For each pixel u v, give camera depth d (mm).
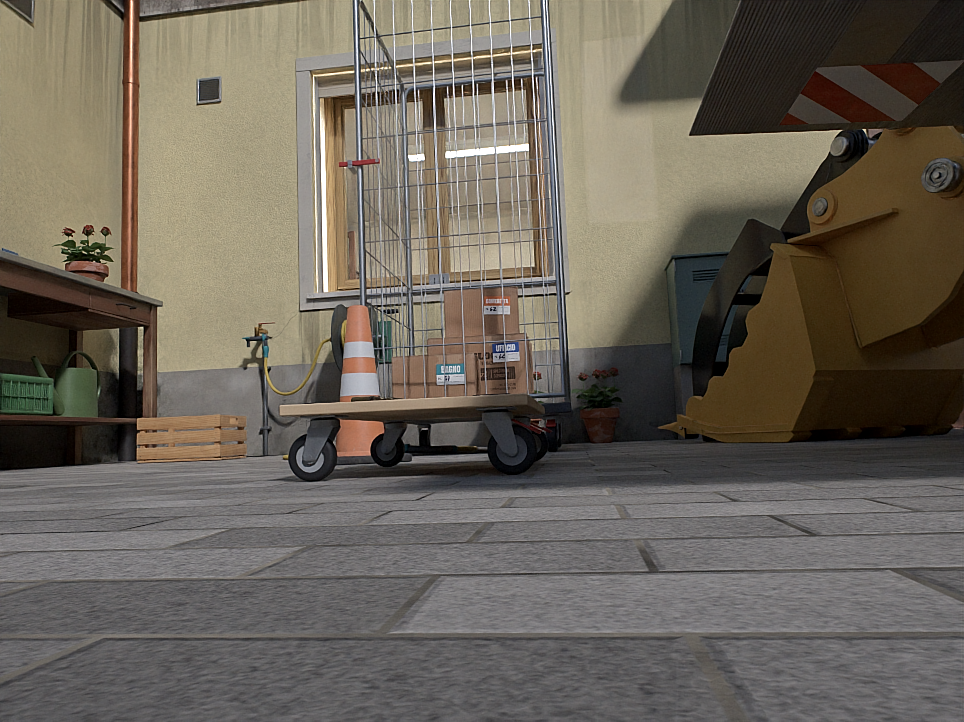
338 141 4512
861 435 2589
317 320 4149
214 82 4384
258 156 4304
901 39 1450
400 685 187
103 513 737
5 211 3441
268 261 4228
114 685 196
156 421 3289
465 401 1099
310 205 4210
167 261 4321
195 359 4233
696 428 2780
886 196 2220
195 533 534
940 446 1546
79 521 663
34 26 3701
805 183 3834
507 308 2887
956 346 2480
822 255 2402
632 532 447
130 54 4373
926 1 1323
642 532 445
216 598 303
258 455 4118
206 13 4449
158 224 4354
